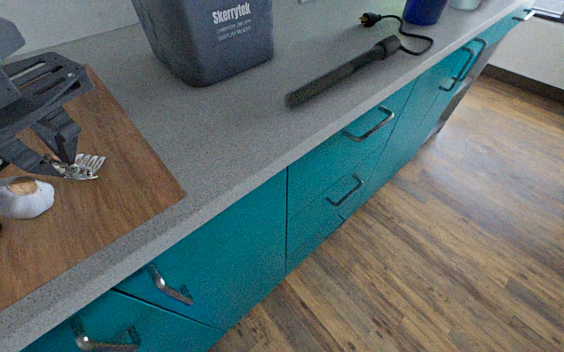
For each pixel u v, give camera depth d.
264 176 0.333
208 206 0.287
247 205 0.402
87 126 0.373
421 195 1.351
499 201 1.323
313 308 1.007
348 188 0.805
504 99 1.905
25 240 0.258
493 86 2.019
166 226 0.268
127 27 0.612
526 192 1.358
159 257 0.324
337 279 1.078
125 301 0.332
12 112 0.200
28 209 0.253
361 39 0.558
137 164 0.323
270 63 0.492
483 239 1.188
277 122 0.377
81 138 0.356
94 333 0.328
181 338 0.582
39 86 0.220
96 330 0.327
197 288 0.468
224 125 0.373
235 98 0.417
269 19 0.442
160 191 0.296
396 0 0.722
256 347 0.926
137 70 0.479
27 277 0.234
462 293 1.038
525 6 0.964
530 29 1.779
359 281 1.072
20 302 0.221
